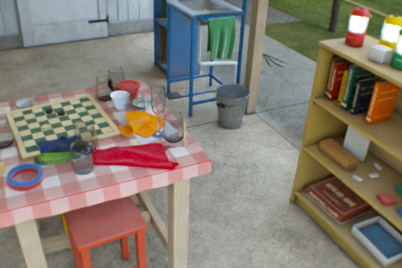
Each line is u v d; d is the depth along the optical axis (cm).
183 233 177.2
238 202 249.6
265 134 319.4
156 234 223.9
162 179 150.0
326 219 224.3
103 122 174.3
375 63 176.4
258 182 267.3
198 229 228.6
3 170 142.9
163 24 387.3
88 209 173.1
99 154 155.6
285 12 641.0
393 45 181.7
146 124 172.6
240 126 328.4
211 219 235.9
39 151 153.7
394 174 208.1
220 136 314.3
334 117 228.5
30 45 463.8
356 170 210.2
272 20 597.2
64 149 151.0
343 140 235.3
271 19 601.6
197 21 310.1
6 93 362.8
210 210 242.5
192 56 311.6
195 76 378.9
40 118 175.0
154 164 150.5
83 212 171.3
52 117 176.2
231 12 307.9
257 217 238.7
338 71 202.9
